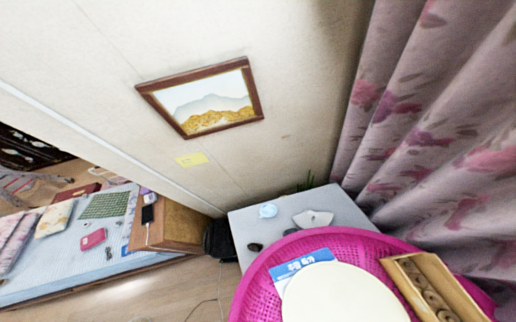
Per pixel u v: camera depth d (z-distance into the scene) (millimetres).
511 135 275
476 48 328
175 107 512
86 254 1352
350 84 608
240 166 887
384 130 557
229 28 393
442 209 561
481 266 444
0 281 1294
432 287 458
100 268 1264
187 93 485
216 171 874
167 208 1042
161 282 1578
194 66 442
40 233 1494
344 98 657
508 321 424
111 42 366
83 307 1561
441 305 424
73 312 1549
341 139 799
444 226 483
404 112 485
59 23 326
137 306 1486
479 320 356
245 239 870
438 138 429
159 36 376
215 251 1165
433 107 362
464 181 404
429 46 339
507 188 382
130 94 463
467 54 341
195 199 1086
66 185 2847
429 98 436
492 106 333
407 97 443
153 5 335
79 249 1395
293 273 539
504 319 434
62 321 1518
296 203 949
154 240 877
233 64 442
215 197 1130
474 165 348
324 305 471
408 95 437
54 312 1579
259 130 696
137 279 1636
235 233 901
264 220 918
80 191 2331
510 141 281
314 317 459
